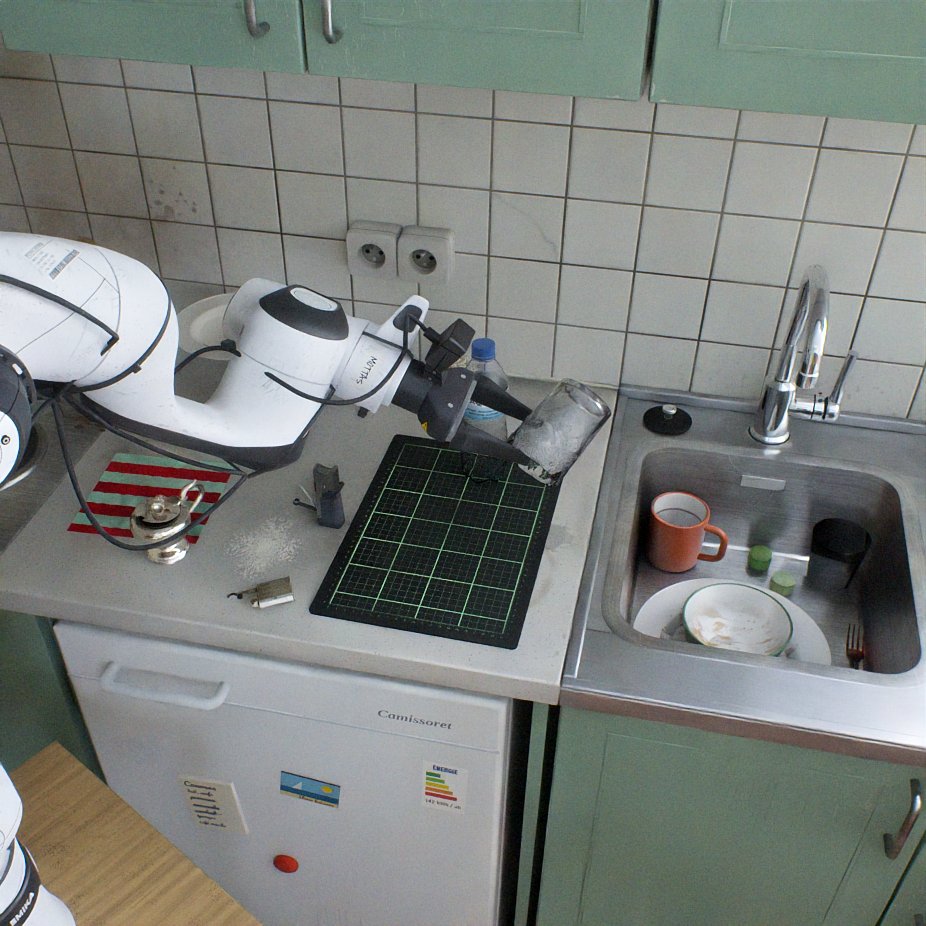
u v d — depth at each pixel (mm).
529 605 1257
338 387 1108
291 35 1048
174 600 1259
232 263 1617
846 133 1307
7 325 730
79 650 1319
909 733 1124
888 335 1464
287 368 1003
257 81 1426
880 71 955
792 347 1427
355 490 1419
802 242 1406
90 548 1328
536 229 1475
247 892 1628
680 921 1452
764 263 1436
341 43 1043
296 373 1007
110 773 1491
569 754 1271
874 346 1478
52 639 1374
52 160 1570
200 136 1495
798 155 1336
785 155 1339
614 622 1242
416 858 1460
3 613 1335
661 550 1523
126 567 1302
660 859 1369
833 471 1478
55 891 1134
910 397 1516
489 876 1450
